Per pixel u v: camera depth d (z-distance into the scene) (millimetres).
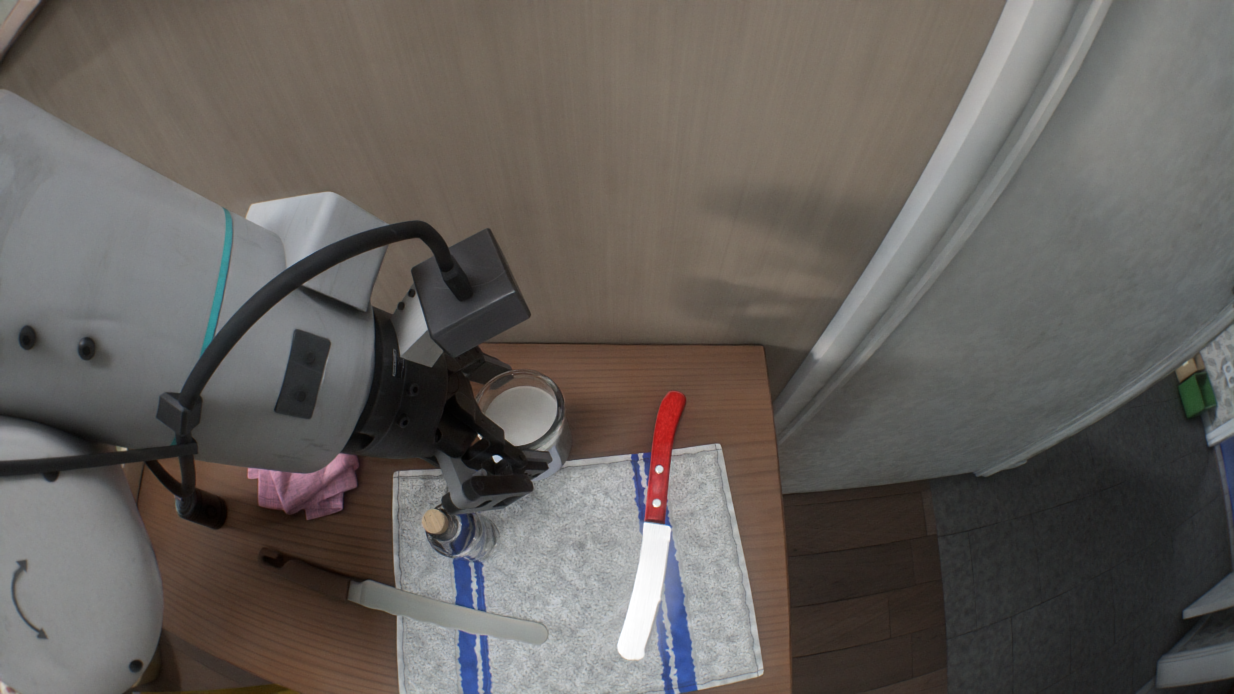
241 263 122
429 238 159
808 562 1055
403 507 358
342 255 117
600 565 342
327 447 161
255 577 314
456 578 331
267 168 243
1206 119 136
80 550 61
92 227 68
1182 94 134
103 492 74
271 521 343
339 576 318
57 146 55
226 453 127
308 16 162
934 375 524
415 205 287
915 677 874
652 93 222
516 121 236
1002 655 863
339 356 157
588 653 307
